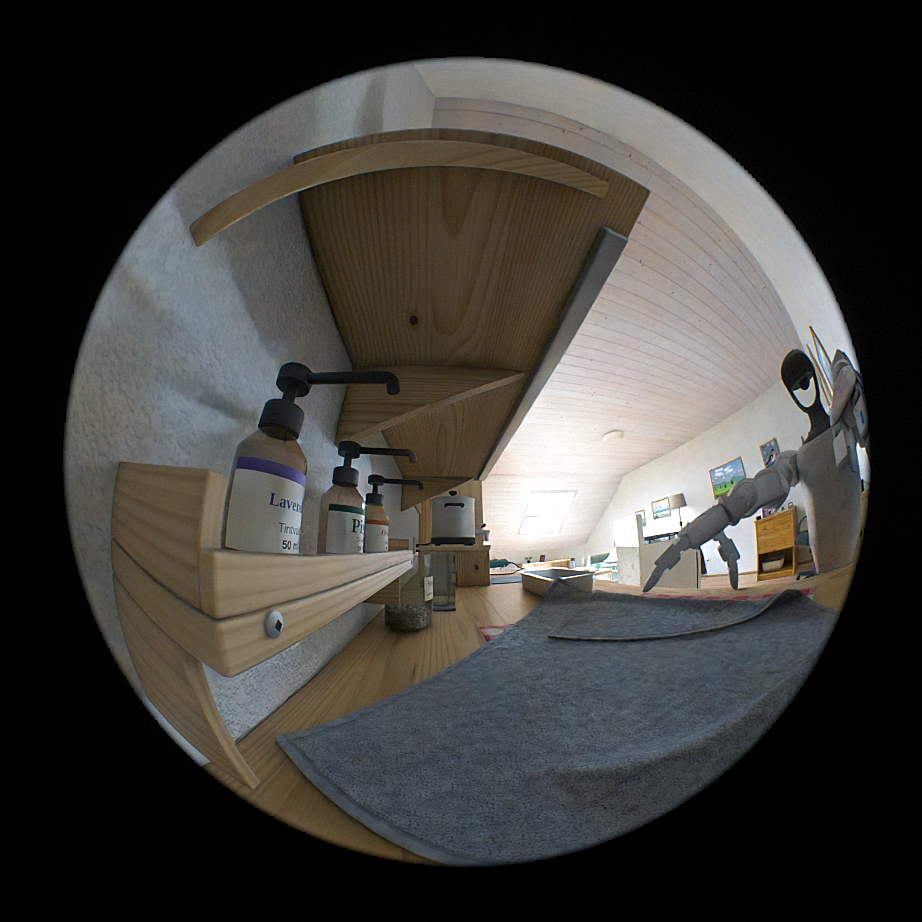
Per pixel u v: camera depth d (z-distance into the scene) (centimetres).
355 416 28.3
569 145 33.5
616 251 13.7
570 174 7.7
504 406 42.4
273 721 6.4
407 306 22.5
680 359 154.0
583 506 557.3
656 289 100.0
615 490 537.3
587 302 19.9
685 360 153.4
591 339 153.6
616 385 203.5
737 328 97.3
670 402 219.8
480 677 18.8
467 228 14.5
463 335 27.0
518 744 8.4
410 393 30.2
